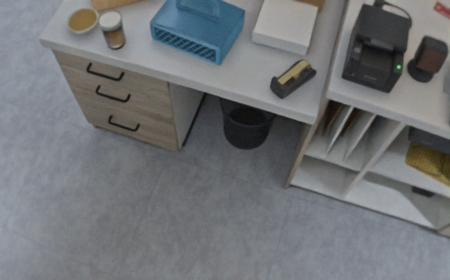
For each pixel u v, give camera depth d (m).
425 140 1.225
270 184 1.996
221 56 1.329
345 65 1.135
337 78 1.175
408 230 1.912
